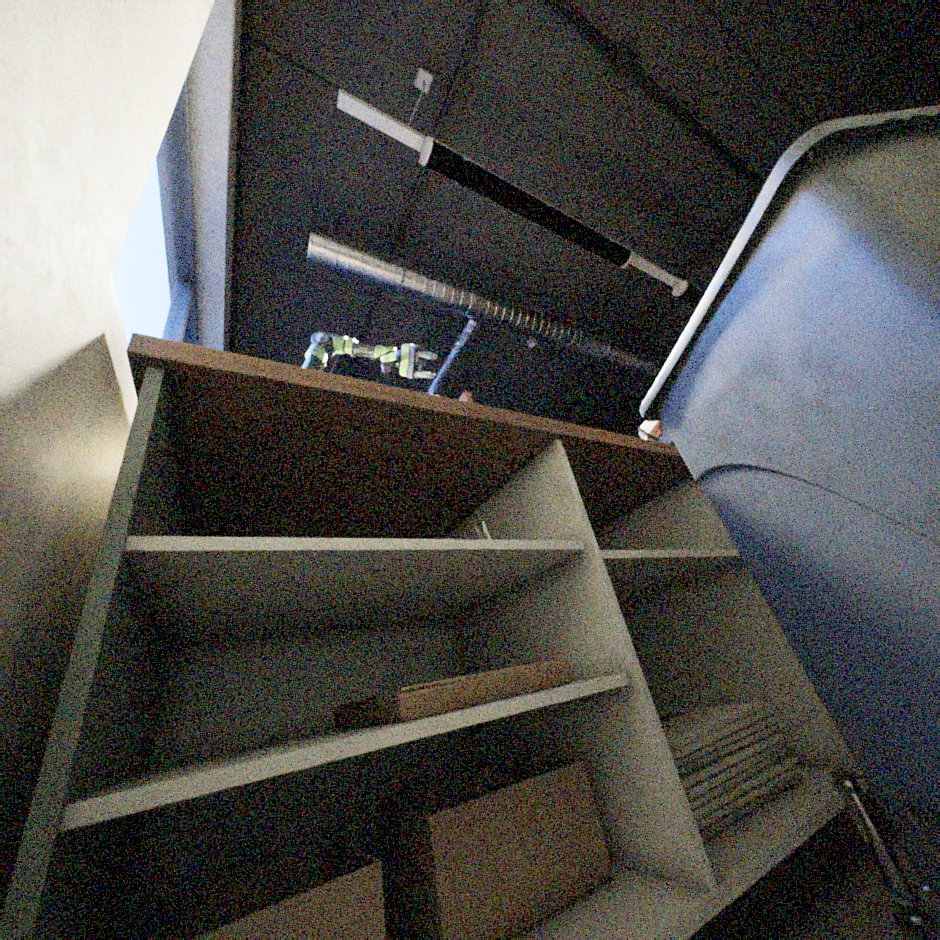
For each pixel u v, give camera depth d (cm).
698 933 55.9
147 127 58.5
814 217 43.8
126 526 43.6
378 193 272.6
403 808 62.7
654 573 104.9
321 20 200.7
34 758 41.8
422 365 124.9
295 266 305.7
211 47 139.5
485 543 67.0
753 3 223.9
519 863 57.6
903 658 43.4
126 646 48.2
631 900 56.6
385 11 201.9
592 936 50.8
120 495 44.7
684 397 71.1
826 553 50.1
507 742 95.2
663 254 355.5
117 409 57.4
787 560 56.5
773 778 82.1
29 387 33.9
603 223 320.3
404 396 70.9
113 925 56.6
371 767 93.5
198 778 37.4
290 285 318.1
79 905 39.5
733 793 75.4
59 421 39.9
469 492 106.2
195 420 64.3
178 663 86.3
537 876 57.9
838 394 44.4
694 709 104.5
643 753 64.9
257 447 73.2
